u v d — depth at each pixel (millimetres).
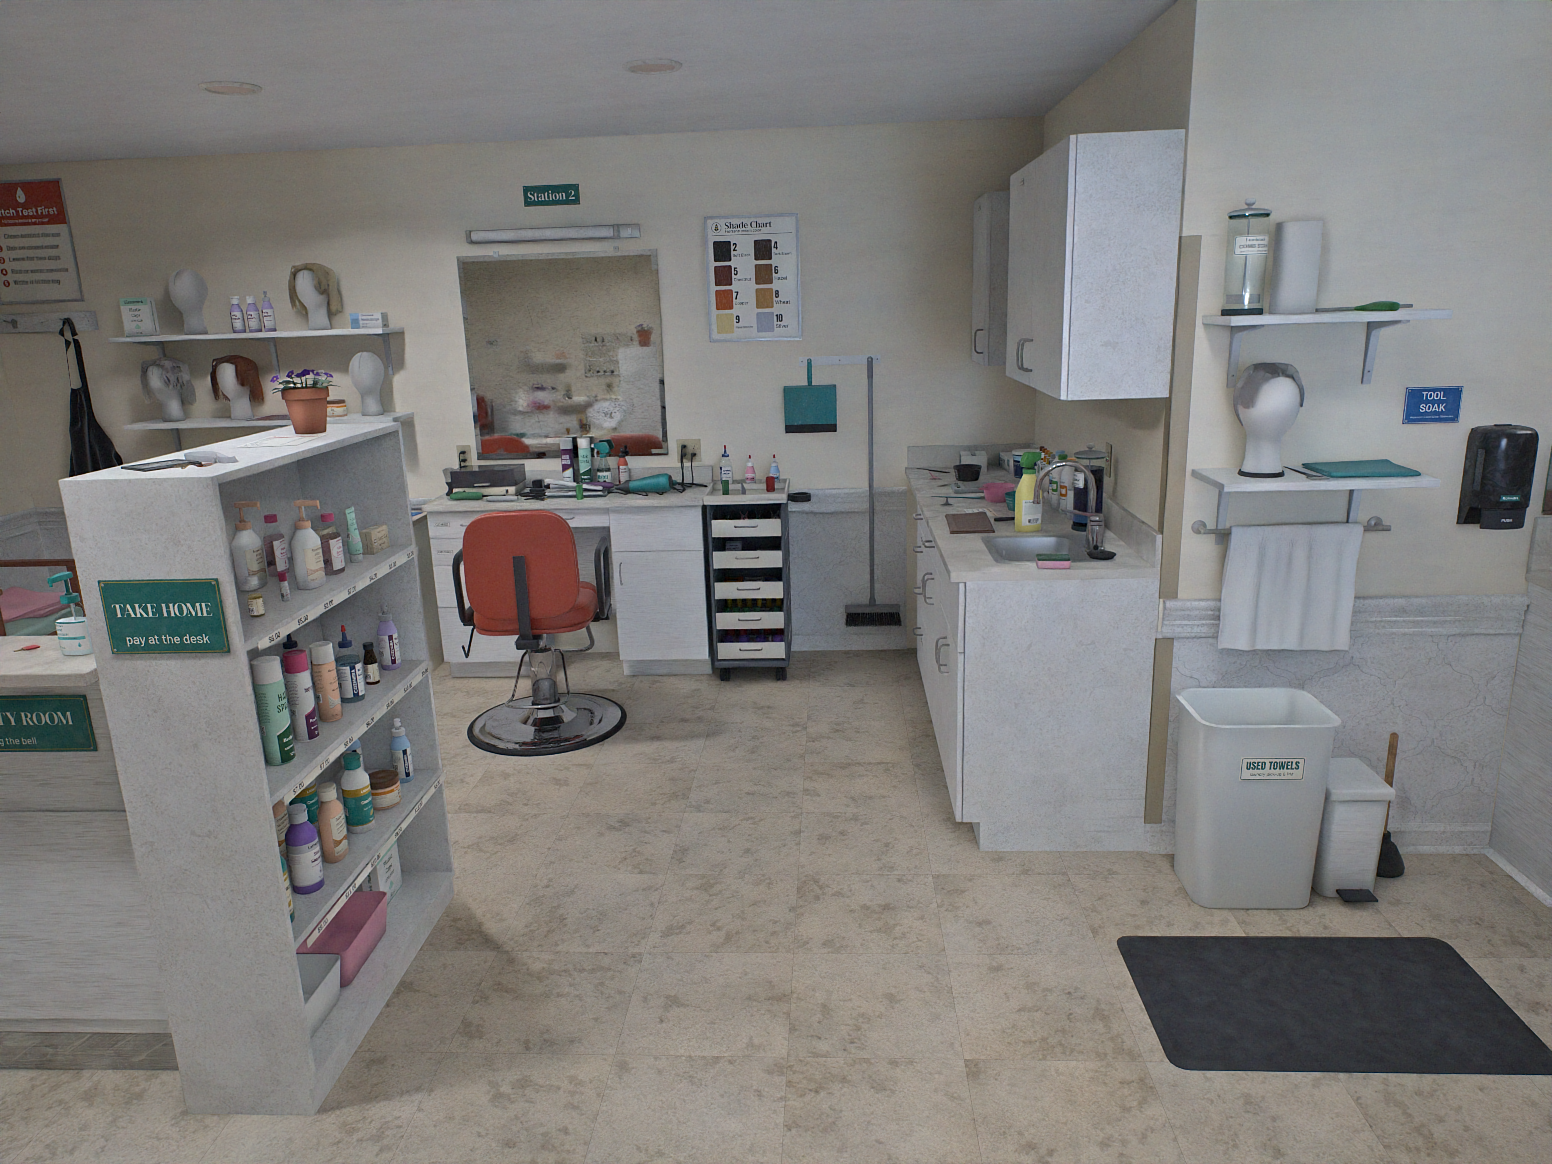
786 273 4879
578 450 5072
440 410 5145
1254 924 2917
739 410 5056
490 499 4813
